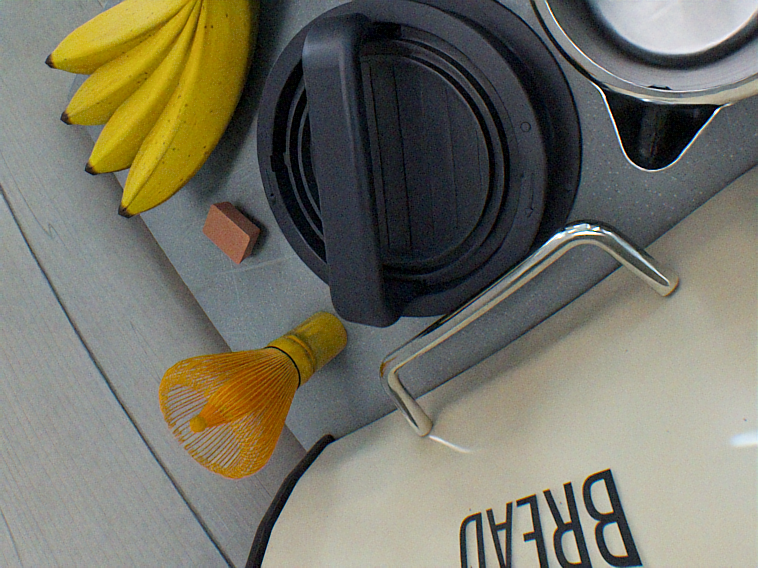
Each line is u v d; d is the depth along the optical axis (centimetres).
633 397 12.7
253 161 32.3
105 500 26.6
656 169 10.9
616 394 13.3
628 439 12.1
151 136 31.3
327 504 22.2
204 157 30.8
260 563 23.0
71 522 24.9
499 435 16.4
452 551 14.5
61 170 42.9
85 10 59.3
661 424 11.6
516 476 14.5
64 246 38.2
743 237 13.0
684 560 9.8
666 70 16.3
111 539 25.1
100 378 32.1
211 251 35.7
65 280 36.3
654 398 12.1
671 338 12.9
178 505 28.1
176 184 31.0
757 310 11.2
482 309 18.1
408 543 16.3
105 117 34.0
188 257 37.4
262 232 32.5
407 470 19.4
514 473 14.6
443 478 17.2
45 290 34.8
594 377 14.5
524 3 21.2
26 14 54.1
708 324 12.1
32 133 44.1
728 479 9.8
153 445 30.5
